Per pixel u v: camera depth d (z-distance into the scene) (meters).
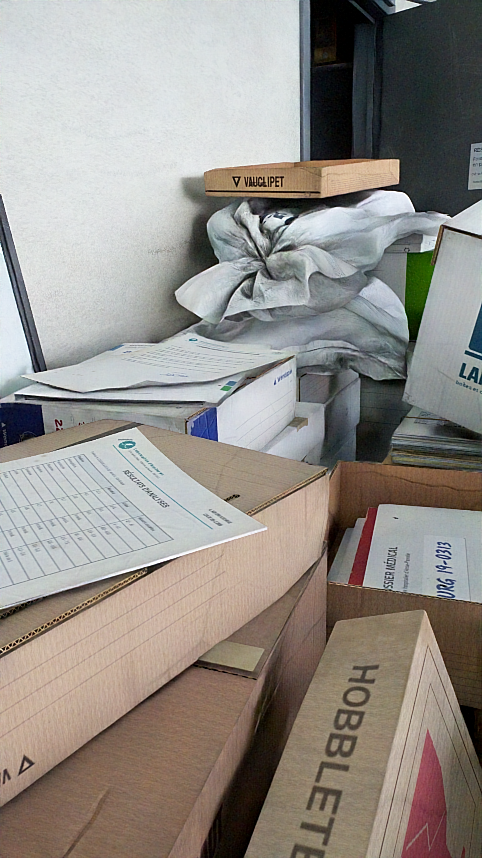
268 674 0.425
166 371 0.827
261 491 0.462
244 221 1.186
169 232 1.302
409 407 1.487
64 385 0.771
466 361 0.916
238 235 1.195
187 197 1.349
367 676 0.387
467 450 1.002
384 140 2.573
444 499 0.824
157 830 0.307
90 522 0.418
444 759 0.406
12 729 0.315
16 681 0.312
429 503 0.832
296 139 1.830
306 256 1.031
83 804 0.322
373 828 0.312
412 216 1.232
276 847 0.321
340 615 0.580
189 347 0.963
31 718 0.322
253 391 0.836
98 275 1.119
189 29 1.293
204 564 0.405
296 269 1.069
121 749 0.355
